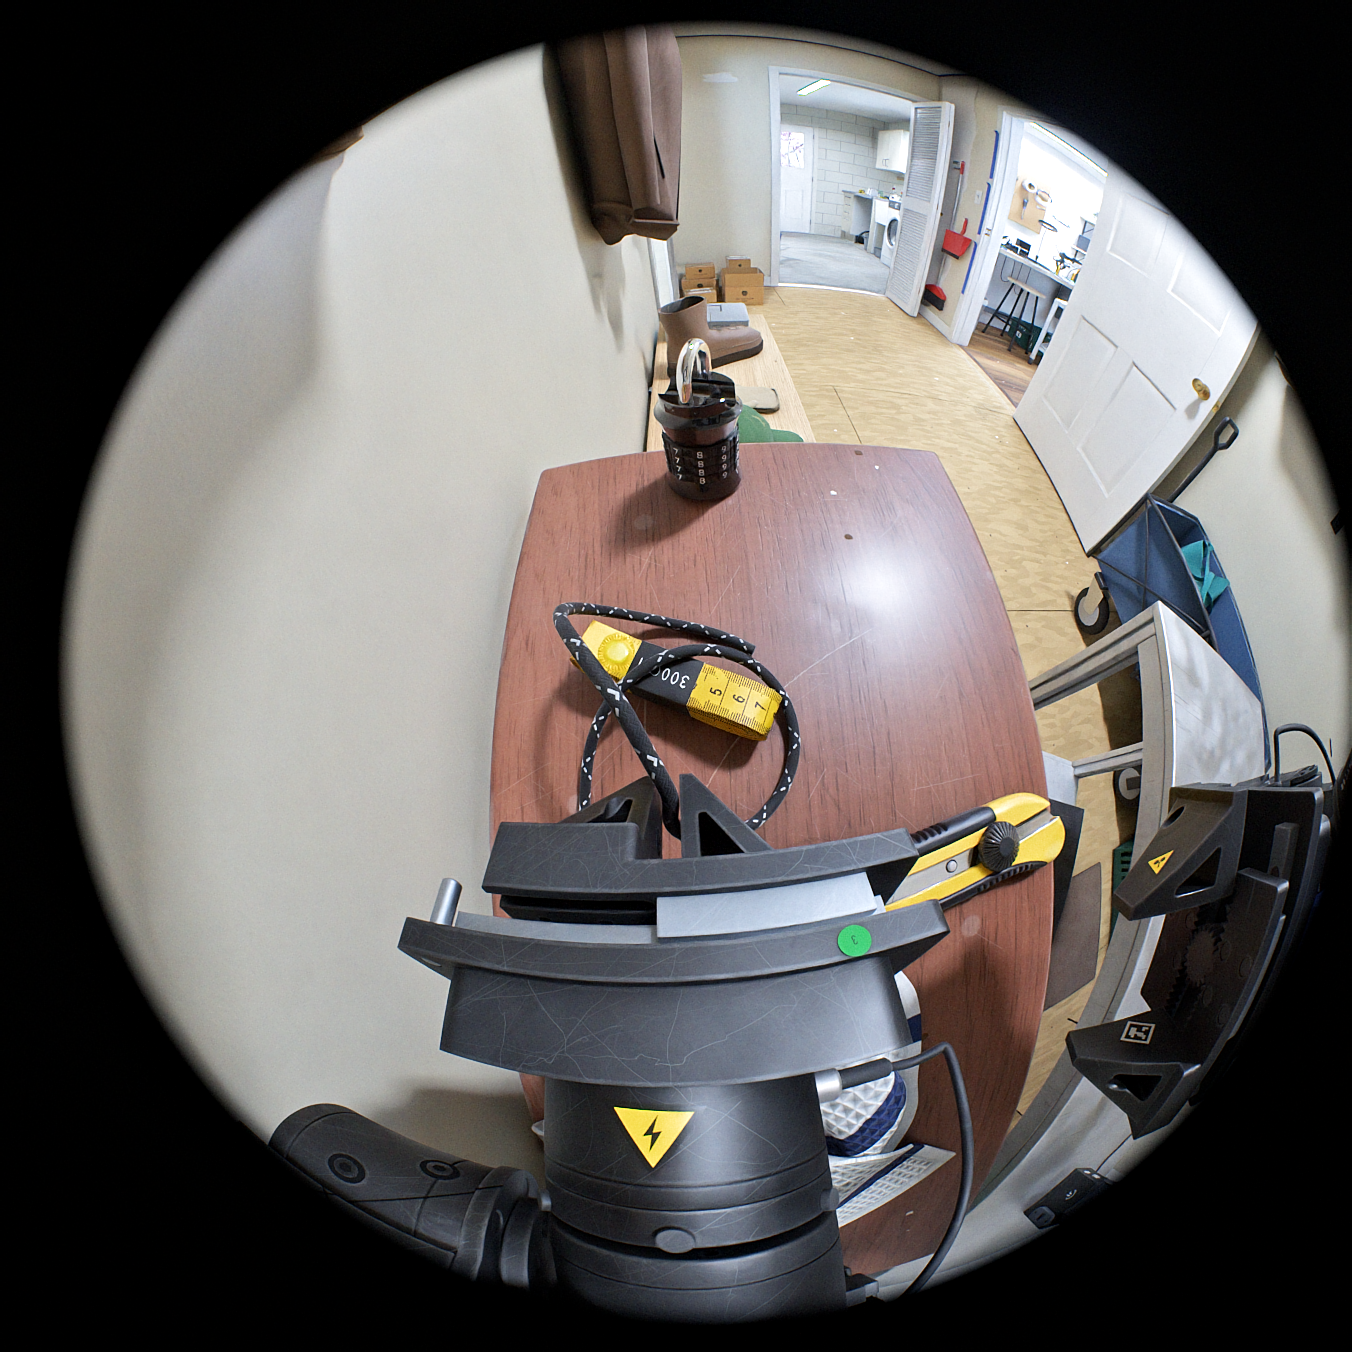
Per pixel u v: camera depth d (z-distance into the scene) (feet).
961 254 3.679
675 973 0.167
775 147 2.833
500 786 0.586
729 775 0.577
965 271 4.050
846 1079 0.187
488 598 0.718
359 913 0.298
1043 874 0.473
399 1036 0.261
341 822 0.314
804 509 0.734
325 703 0.317
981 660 0.611
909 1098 0.345
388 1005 0.274
